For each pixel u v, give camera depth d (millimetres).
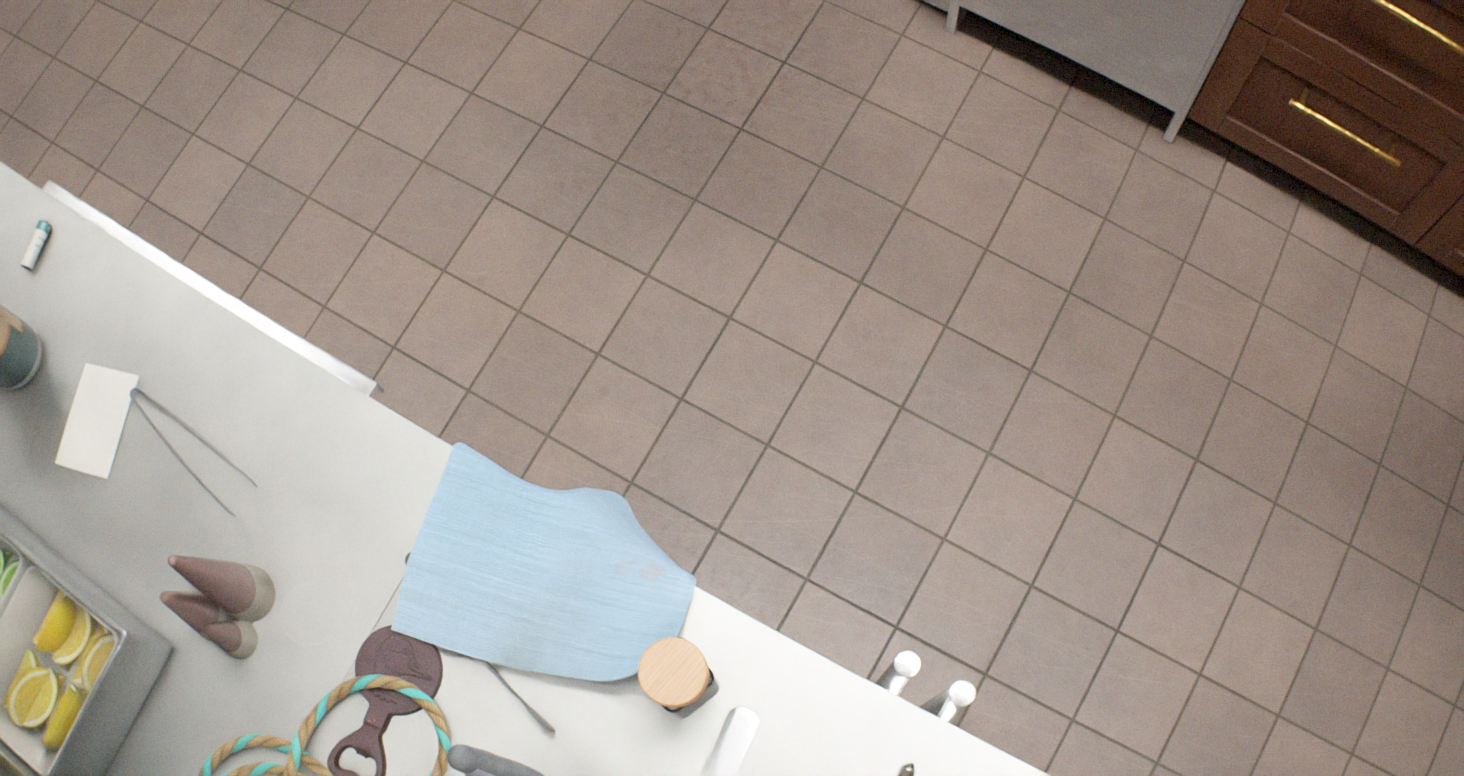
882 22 2167
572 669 943
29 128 2201
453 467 1019
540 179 2101
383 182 2114
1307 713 1783
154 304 1079
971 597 1867
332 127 2153
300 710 966
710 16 2184
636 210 2076
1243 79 1806
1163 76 1893
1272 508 1883
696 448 1952
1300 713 1784
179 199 2128
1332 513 1875
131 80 2216
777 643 970
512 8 2209
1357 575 1843
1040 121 2098
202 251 2094
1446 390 1925
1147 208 2043
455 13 2213
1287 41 1670
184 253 2095
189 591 936
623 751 950
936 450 1936
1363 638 1812
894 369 1977
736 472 1939
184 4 2263
